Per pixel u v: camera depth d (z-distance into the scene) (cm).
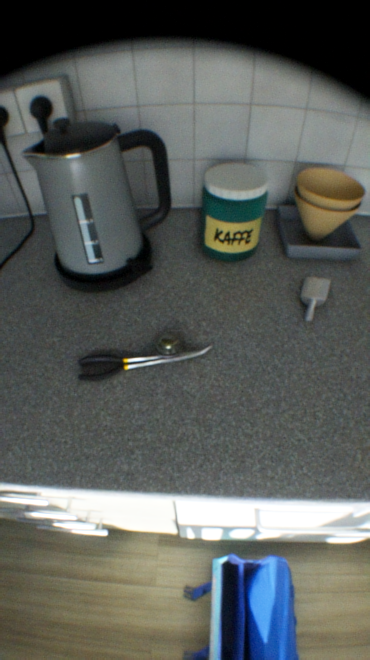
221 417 41.6
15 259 61.2
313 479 37.0
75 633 103.9
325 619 101.4
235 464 38.4
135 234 51.4
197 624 103.8
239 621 91.0
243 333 48.4
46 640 102.8
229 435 40.3
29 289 56.3
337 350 45.9
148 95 48.3
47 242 63.3
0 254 62.6
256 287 53.2
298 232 59.9
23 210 68.7
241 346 47.2
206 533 93.2
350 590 105.2
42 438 41.6
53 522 74.1
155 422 41.8
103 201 43.5
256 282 53.8
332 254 54.7
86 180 40.4
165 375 45.4
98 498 62.8
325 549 112.9
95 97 48.7
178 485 37.6
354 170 55.9
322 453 38.5
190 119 51.5
